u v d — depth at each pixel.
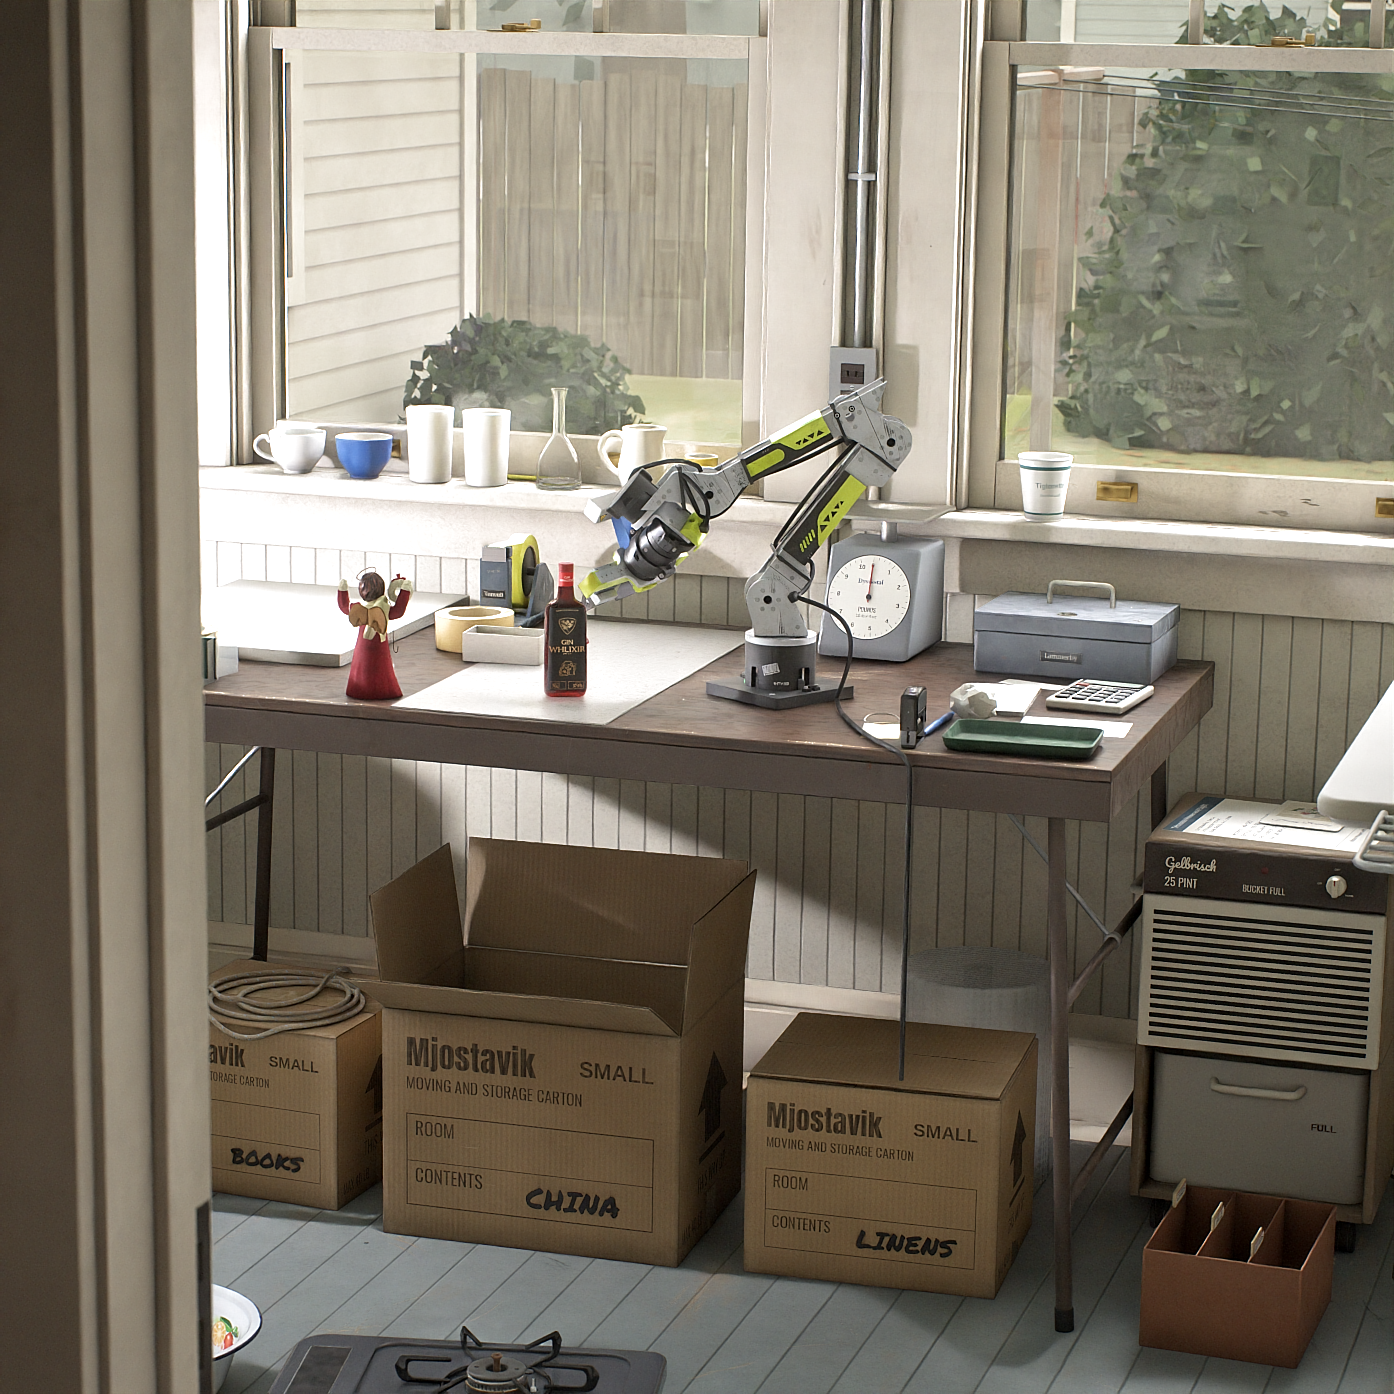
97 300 1.861
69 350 1.850
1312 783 4.878
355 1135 4.746
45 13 1.804
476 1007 4.472
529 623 4.991
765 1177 4.481
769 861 5.160
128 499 1.914
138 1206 1.995
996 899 5.059
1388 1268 4.564
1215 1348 4.253
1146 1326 4.280
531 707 4.439
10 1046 1.934
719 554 5.073
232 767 5.414
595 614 5.171
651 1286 4.461
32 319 1.841
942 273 4.884
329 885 5.400
